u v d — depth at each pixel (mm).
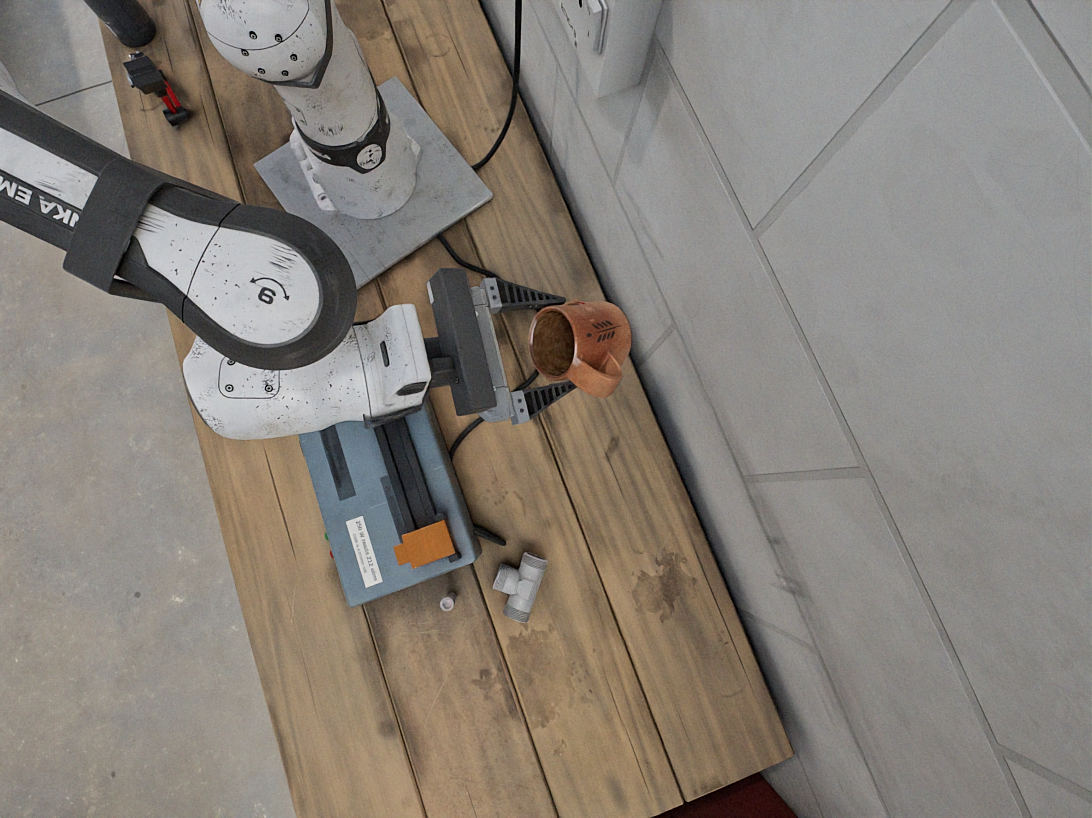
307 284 282
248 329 278
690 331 541
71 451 1546
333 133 579
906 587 346
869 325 298
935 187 230
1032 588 252
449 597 609
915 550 326
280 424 384
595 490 679
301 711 629
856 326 308
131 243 254
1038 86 180
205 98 788
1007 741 303
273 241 273
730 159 370
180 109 760
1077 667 242
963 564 291
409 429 614
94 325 1620
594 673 638
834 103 267
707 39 347
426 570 584
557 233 747
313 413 389
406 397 408
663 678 637
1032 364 216
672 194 473
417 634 646
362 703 631
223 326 276
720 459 583
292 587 656
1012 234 206
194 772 1385
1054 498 226
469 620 649
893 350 287
